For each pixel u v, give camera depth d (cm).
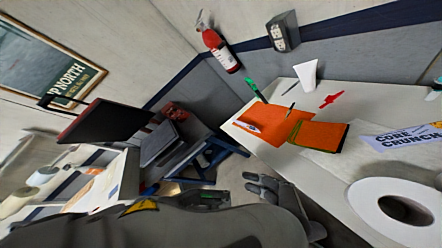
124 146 124.7
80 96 87.0
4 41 63.0
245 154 130.8
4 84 70.9
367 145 30.3
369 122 32.6
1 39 62.3
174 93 114.4
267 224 6.3
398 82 34.2
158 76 100.9
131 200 78.7
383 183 20.1
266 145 45.6
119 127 81.3
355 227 24.6
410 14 23.1
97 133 73.2
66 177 118.6
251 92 110.5
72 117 93.2
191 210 6.5
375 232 23.0
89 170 112.2
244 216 6.5
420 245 15.7
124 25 76.9
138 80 96.8
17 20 61.2
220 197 24.9
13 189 105.4
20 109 79.5
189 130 99.3
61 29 68.1
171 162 87.7
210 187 143.7
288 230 6.5
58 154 104.0
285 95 54.1
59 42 70.4
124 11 73.6
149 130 115.9
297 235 6.6
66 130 62.7
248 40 54.8
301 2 31.4
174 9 67.8
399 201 22.5
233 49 67.9
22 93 75.7
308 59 45.0
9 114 78.8
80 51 75.6
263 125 51.4
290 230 6.6
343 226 74.9
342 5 27.5
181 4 60.5
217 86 128.6
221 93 135.7
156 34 85.5
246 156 134.4
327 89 44.6
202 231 5.2
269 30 39.4
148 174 96.1
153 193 133.6
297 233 6.7
